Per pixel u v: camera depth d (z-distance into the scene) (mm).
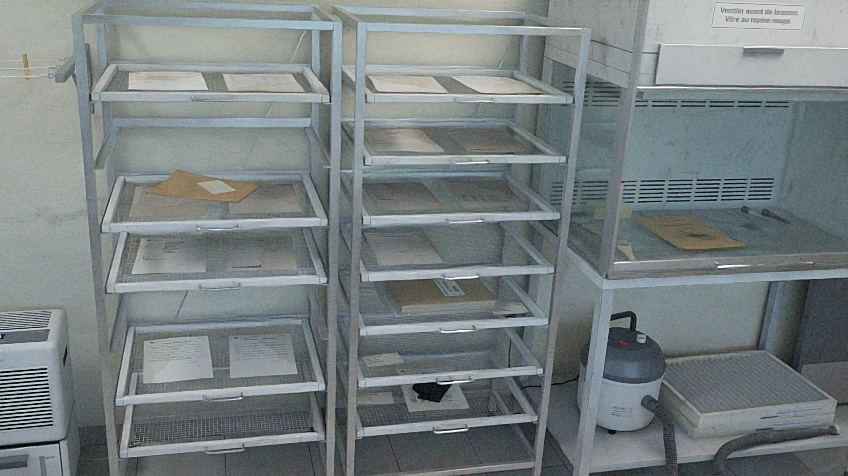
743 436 2985
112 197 2552
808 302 3440
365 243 3086
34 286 2858
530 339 3306
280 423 3244
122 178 2742
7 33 2580
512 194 2830
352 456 2751
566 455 2927
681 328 3548
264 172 2884
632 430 3030
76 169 2761
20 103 2655
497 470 2912
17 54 2606
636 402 2970
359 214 2476
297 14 2759
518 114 3005
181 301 2997
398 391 3330
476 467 2888
